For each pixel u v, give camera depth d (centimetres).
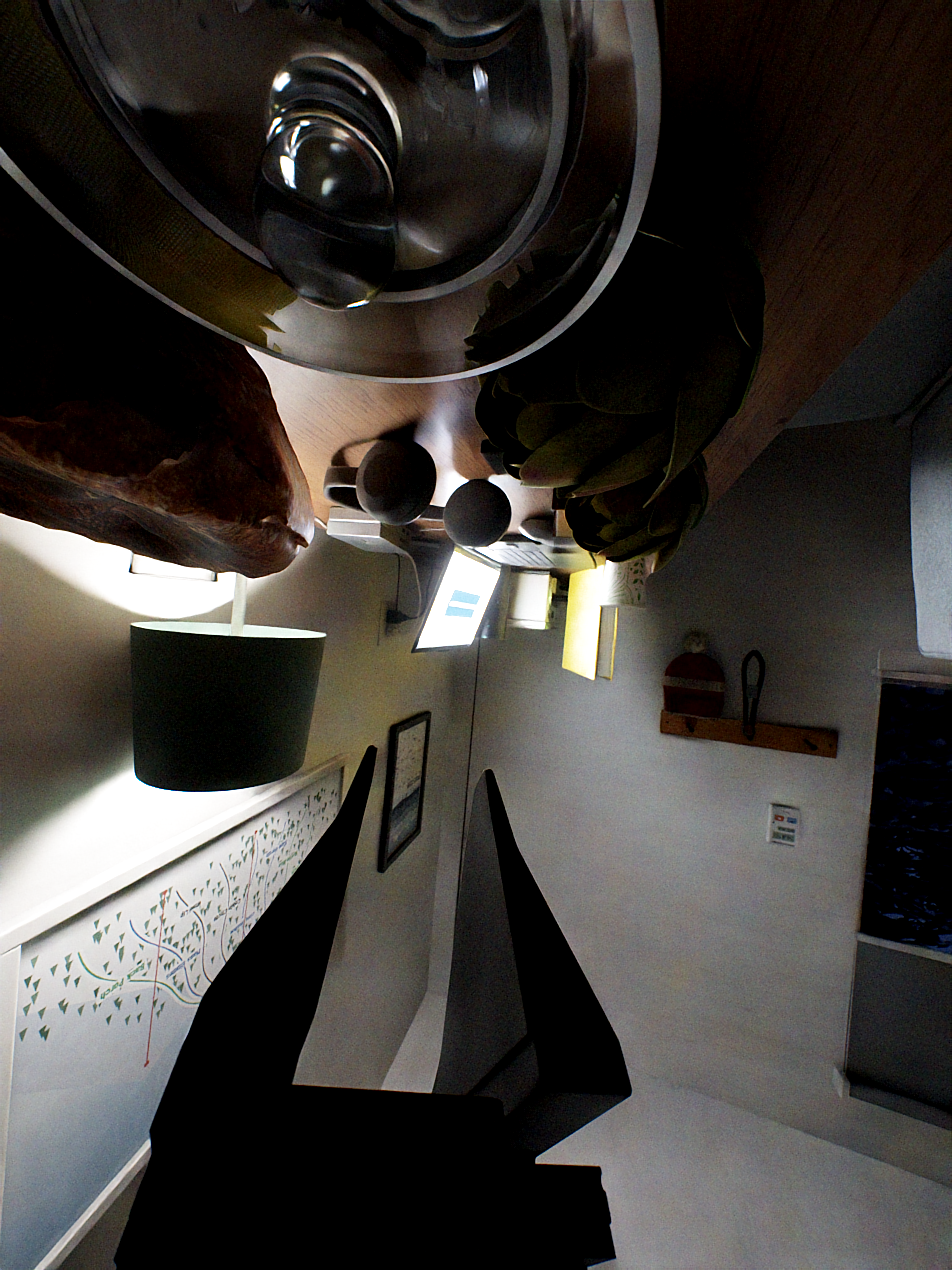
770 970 144.1
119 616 53.3
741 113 12.6
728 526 151.1
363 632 108.8
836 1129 137.6
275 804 81.0
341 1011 113.7
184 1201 6.7
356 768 111.0
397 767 131.6
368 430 37.2
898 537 136.5
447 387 29.1
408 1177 7.2
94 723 51.6
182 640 45.1
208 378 13.2
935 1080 129.4
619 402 13.3
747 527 149.3
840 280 18.0
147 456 12.1
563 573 126.6
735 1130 139.1
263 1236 6.3
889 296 18.6
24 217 11.6
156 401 11.9
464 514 47.9
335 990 109.9
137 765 48.5
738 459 36.7
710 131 13.1
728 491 150.9
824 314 19.9
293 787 84.2
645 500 30.0
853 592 139.7
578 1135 134.1
